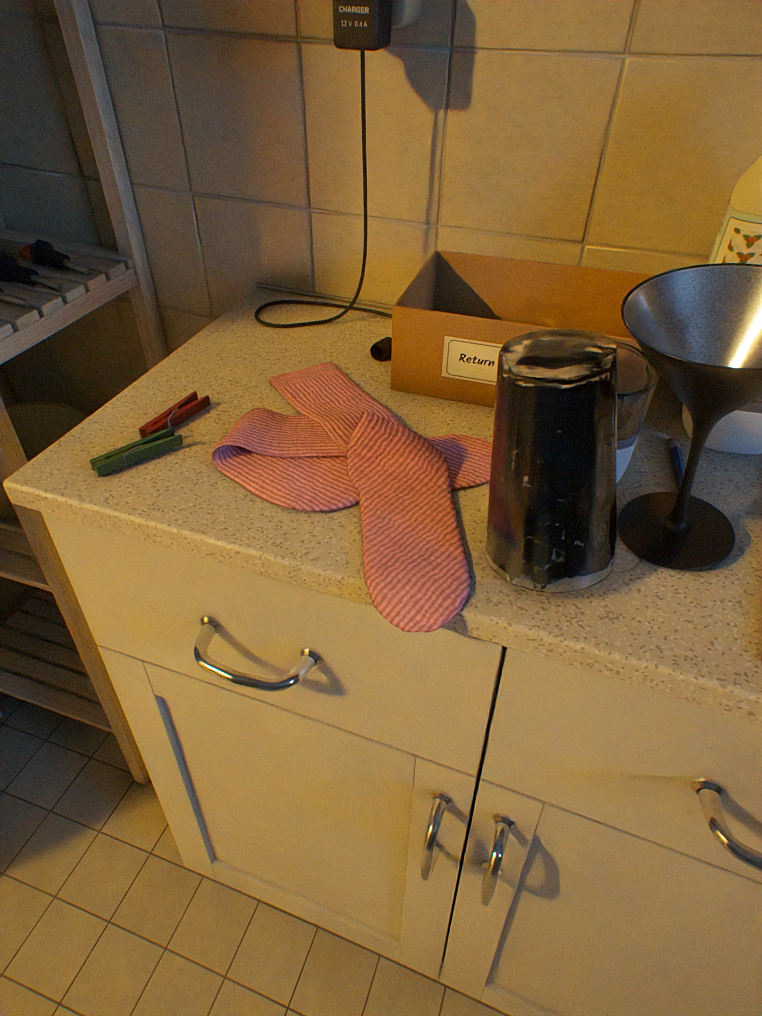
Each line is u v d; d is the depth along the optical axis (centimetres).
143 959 98.7
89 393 106.8
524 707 48.8
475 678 48.9
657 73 57.3
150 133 76.6
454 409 61.5
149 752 79.5
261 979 96.8
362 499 50.4
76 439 57.2
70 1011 94.5
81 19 69.9
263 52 67.2
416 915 80.0
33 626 124.9
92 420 59.5
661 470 54.5
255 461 54.2
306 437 56.2
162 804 88.6
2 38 76.4
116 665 68.7
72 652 120.4
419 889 75.3
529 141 63.5
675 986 68.0
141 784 118.2
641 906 61.3
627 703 44.6
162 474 53.6
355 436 51.2
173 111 74.1
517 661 46.0
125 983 96.6
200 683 64.7
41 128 81.3
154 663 66.1
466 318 57.2
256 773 74.4
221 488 52.3
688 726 43.8
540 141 63.1
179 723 73.7
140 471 53.9
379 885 80.9
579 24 57.2
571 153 62.8
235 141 73.6
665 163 60.8
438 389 62.4
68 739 124.8
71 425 102.9
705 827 49.6
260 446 54.4
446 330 58.5
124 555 55.7
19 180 87.0
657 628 41.9
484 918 73.5
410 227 72.3
